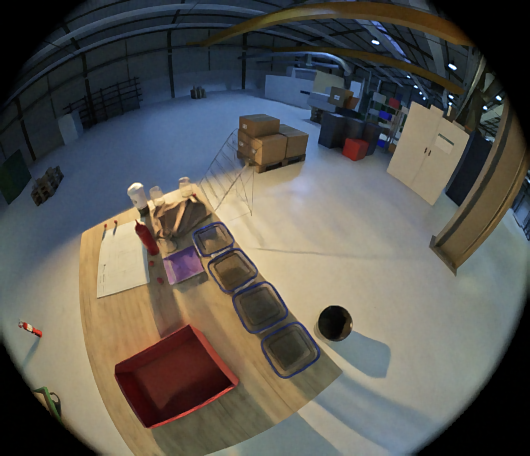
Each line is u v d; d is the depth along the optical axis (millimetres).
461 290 1386
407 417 505
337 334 1239
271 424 302
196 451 198
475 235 1283
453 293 1392
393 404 692
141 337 468
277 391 388
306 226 2228
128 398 254
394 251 1967
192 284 643
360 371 1033
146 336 475
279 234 2120
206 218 887
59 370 567
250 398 370
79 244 1776
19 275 1047
